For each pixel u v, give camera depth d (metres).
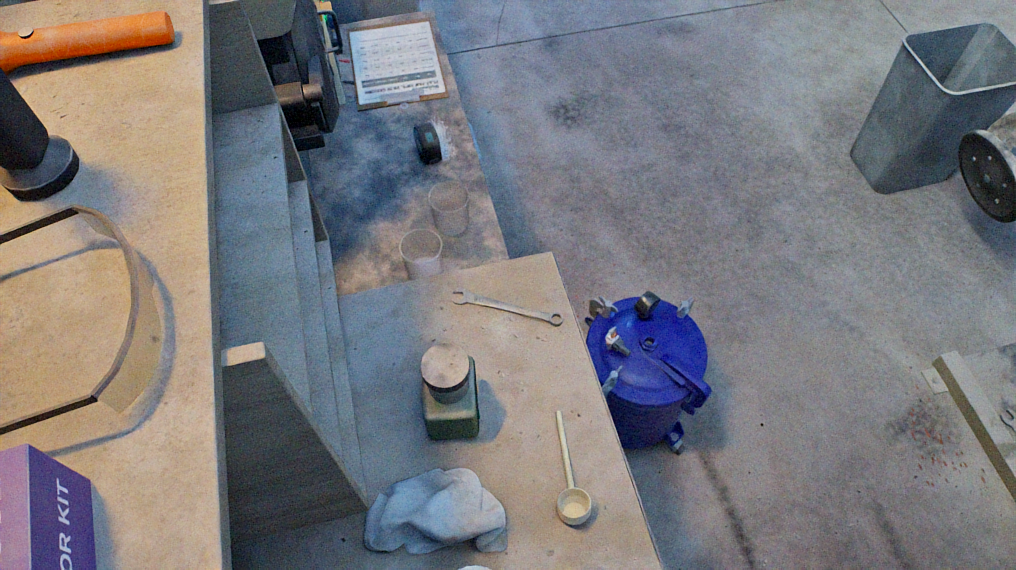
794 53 2.934
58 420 0.449
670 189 2.536
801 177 2.572
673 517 1.923
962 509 1.935
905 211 2.493
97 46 0.615
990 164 2.074
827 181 2.563
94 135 0.581
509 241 2.409
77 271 0.510
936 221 2.471
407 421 1.122
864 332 2.232
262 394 0.543
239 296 0.688
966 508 1.936
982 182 2.160
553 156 2.615
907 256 2.389
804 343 2.210
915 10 3.100
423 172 1.631
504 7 3.075
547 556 1.014
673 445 1.953
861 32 3.013
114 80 0.617
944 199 2.524
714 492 1.960
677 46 2.948
